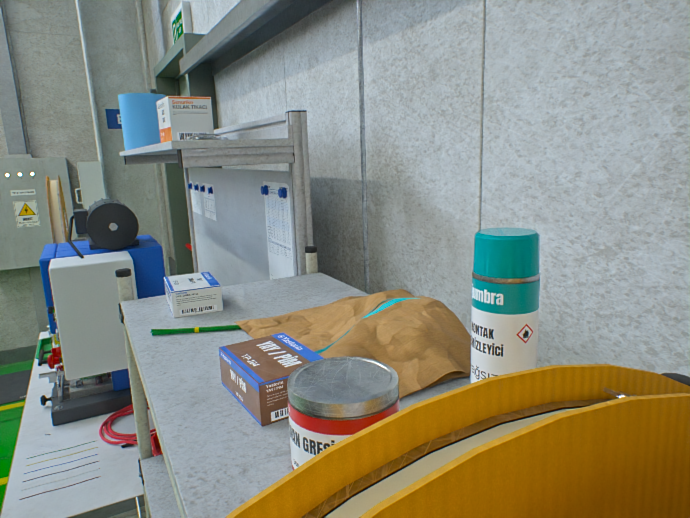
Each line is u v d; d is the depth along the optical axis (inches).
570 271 32.27
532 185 34.09
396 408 17.88
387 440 8.19
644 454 8.76
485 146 37.51
